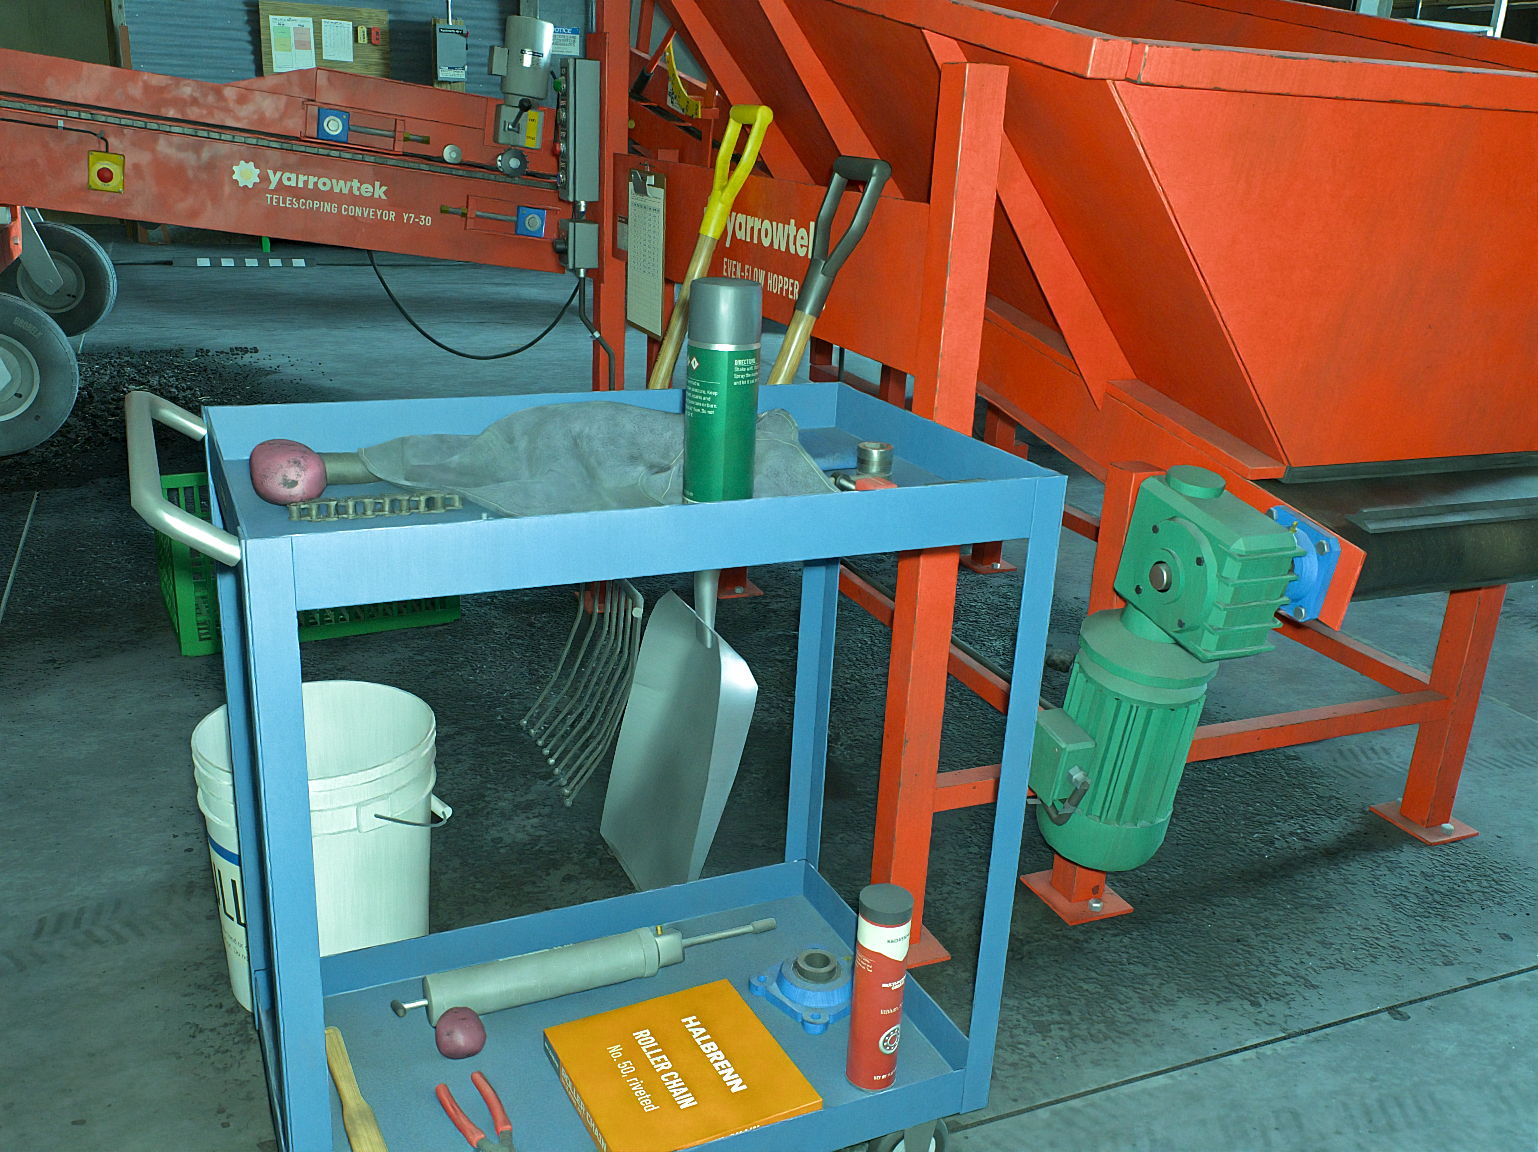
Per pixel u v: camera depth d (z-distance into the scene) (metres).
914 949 1.971
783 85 2.580
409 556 1.021
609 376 3.069
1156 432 1.933
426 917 1.855
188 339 6.359
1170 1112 1.683
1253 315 1.636
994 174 1.629
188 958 1.876
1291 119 1.520
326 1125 1.145
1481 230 1.715
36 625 2.977
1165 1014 1.869
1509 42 2.277
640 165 2.723
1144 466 1.918
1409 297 1.722
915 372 1.739
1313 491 1.800
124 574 3.310
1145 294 1.766
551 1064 1.522
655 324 2.664
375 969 1.633
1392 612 3.529
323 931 1.707
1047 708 2.164
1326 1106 1.708
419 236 4.066
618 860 2.167
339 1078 1.431
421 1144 1.398
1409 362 1.778
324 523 1.191
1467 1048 1.833
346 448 1.421
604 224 2.927
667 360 2.301
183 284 8.062
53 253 4.771
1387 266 1.682
